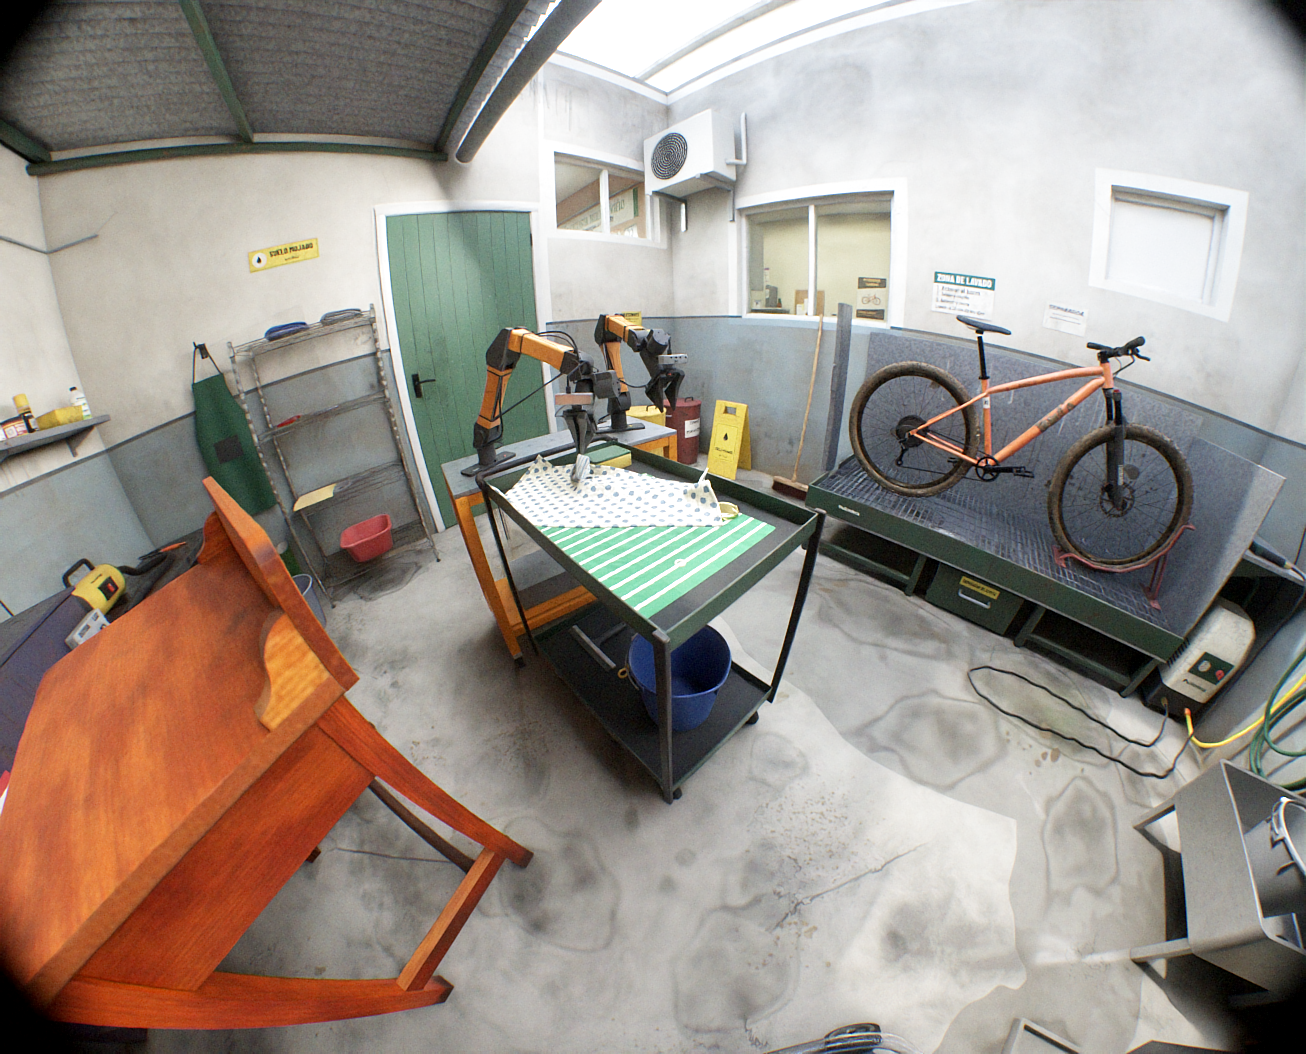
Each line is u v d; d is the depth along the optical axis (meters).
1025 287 1.108
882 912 0.482
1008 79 0.588
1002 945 0.291
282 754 0.197
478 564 1.052
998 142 0.826
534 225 1.910
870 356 1.936
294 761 0.226
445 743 0.980
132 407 0.651
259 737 0.182
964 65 0.684
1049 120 0.579
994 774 0.713
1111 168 0.492
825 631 1.425
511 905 0.558
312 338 1.297
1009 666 1.062
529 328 2.220
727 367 2.836
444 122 1.089
